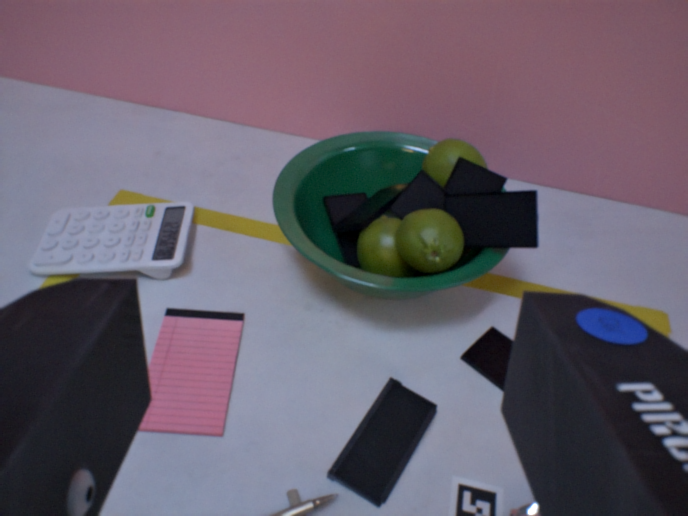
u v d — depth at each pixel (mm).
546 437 83
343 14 657
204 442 469
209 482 446
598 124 672
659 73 616
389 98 716
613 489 63
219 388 498
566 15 599
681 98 628
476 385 526
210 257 615
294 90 741
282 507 437
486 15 619
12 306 86
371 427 480
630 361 78
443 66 670
